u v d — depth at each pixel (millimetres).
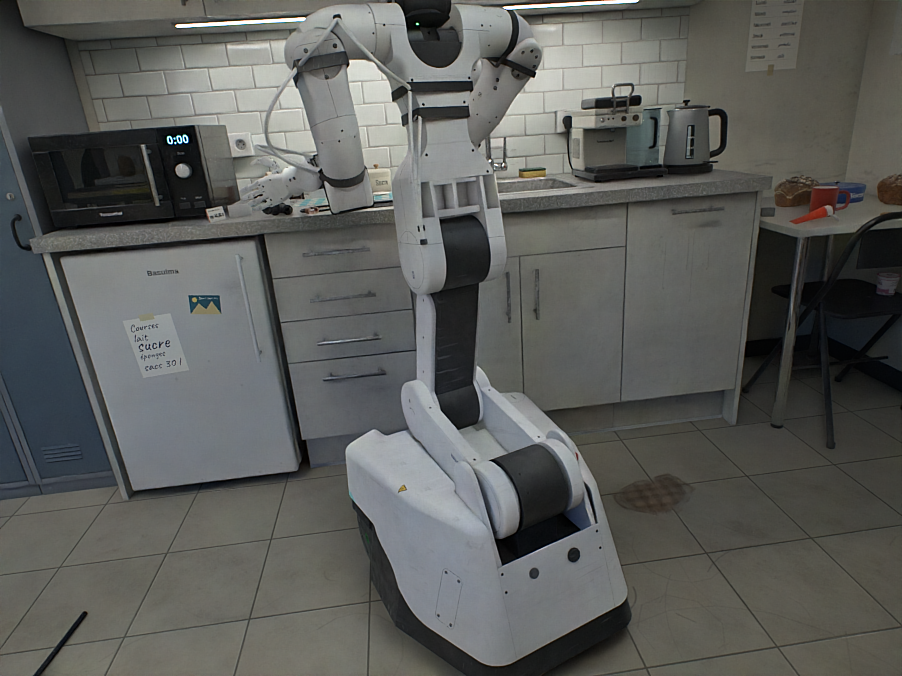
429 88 1146
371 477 1367
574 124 2097
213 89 2075
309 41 1041
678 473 1898
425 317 1343
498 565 1145
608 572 1253
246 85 2083
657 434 2132
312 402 1925
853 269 2490
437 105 1167
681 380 2065
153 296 1727
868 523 1618
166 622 1456
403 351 1906
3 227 1712
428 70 1146
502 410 1390
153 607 1506
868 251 1754
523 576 1163
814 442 2013
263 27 1974
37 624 1479
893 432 2038
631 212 1831
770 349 2717
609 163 2070
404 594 1283
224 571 1613
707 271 1932
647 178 1980
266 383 1864
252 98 2100
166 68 2035
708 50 2235
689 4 2132
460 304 1324
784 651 1262
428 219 1178
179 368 1811
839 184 2231
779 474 1856
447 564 1188
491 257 1254
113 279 1696
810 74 2313
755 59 2266
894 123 2215
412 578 1260
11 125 1641
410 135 1129
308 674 1289
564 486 1184
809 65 2300
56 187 1679
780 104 2339
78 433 1959
